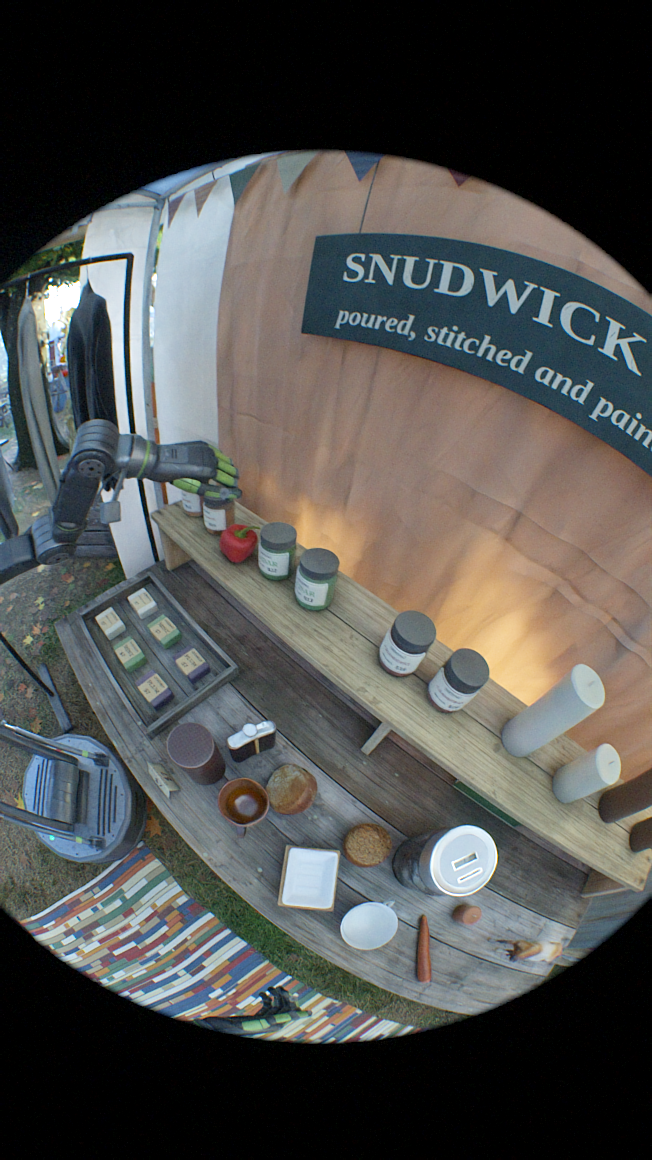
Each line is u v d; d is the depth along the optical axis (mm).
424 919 389
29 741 721
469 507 553
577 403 306
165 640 736
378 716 523
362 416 605
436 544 651
